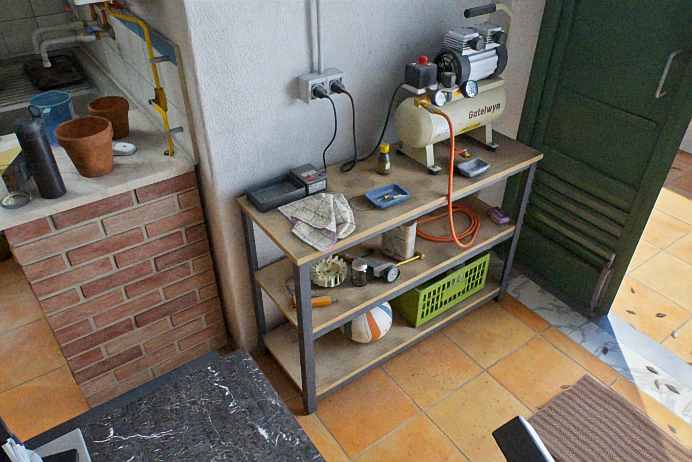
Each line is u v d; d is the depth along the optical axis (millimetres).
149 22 1600
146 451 912
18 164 1520
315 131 1771
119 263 1687
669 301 2379
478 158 1849
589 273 2261
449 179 1661
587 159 2099
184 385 1020
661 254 2644
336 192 1724
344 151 1889
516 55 2013
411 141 1756
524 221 2492
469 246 2016
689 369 2073
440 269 1949
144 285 1786
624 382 2028
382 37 1739
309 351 1717
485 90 1824
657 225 2839
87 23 2024
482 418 1903
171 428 947
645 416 1898
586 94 2006
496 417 1906
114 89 2123
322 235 1532
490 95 1829
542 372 2065
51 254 1547
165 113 1582
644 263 2591
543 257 2442
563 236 2352
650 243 2717
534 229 2472
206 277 1927
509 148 1966
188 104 1550
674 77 1732
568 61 2019
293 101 1662
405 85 1721
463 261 2018
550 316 2304
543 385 2017
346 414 1915
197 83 1451
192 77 1450
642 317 2300
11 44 2403
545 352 2144
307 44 1589
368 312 1965
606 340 2196
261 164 1710
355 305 1764
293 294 1805
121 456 904
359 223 1588
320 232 1542
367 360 1996
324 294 1805
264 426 951
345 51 1681
